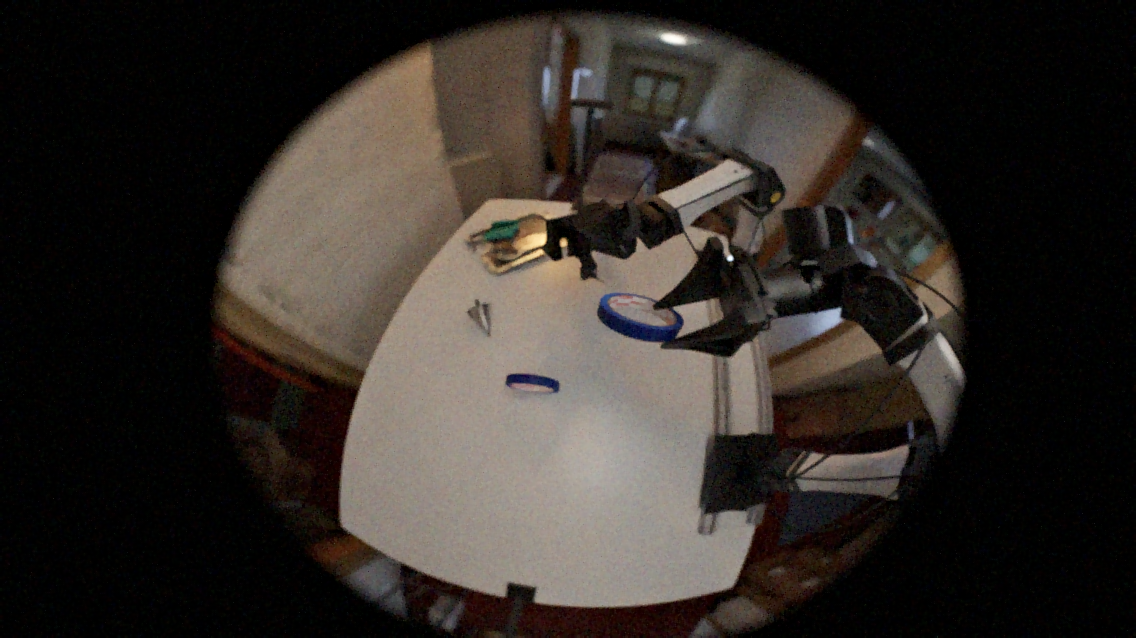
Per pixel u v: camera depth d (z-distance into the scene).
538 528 0.313
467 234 0.644
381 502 0.273
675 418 0.450
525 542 0.293
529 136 1.145
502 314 0.533
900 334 0.076
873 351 0.506
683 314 0.584
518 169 1.427
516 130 1.079
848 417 0.875
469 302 0.541
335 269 0.388
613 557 0.287
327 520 0.406
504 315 0.532
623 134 3.537
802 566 0.371
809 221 0.125
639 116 2.997
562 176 2.462
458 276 0.580
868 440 1.057
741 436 0.401
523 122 1.015
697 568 0.262
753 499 0.326
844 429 0.871
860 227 2.494
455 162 1.044
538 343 0.506
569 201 2.095
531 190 1.641
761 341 0.535
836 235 0.112
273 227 0.142
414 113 0.319
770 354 1.415
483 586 0.209
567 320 0.541
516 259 0.598
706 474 0.390
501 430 0.407
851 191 2.378
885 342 0.092
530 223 0.711
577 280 0.604
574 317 0.547
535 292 0.573
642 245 0.709
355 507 0.240
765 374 0.491
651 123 3.135
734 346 0.201
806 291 0.151
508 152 1.269
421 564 0.207
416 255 0.733
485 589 0.204
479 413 0.418
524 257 0.604
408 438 0.366
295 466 0.480
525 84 0.701
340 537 0.278
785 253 1.800
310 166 0.149
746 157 0.230
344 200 0.317
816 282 0.145
